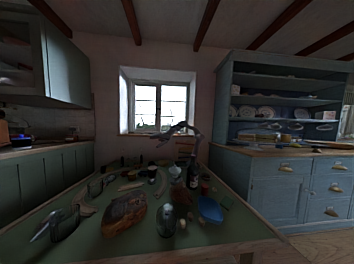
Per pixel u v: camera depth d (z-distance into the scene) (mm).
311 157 526
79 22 681
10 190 381
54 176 534
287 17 586
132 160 858
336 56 949
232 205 373
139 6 587
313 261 444
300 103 884
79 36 752
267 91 951
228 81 712
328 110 888
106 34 764
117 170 655
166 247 237
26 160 421
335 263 438
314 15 618
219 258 379
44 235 258
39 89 481
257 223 302
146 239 253
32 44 462
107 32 748
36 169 458
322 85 853
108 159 859
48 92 497
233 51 639
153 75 941
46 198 500
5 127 473
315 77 933
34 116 757
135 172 558
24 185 419
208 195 428
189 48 849
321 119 882
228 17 636
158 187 481
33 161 447
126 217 271
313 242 520
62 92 564
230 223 300
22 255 218
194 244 244
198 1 560
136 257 218
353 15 615
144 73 910
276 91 962
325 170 545
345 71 786
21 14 447
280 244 248
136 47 802
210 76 890
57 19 639
